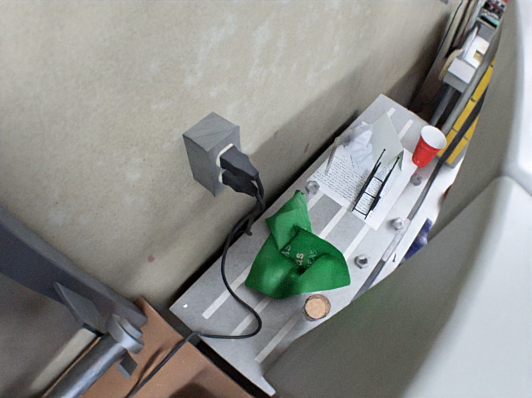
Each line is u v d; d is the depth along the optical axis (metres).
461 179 0.149
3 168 0.201
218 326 0.608
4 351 0.302
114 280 0.463
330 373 0.129
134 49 0.244
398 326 0.095
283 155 0.721
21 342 0.329
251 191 0.424
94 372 0.227
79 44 0.195
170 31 0.261
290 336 0.600
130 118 0.299
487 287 0.066
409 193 0.769
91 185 0.310
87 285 0.307
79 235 0.337
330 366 0.140
